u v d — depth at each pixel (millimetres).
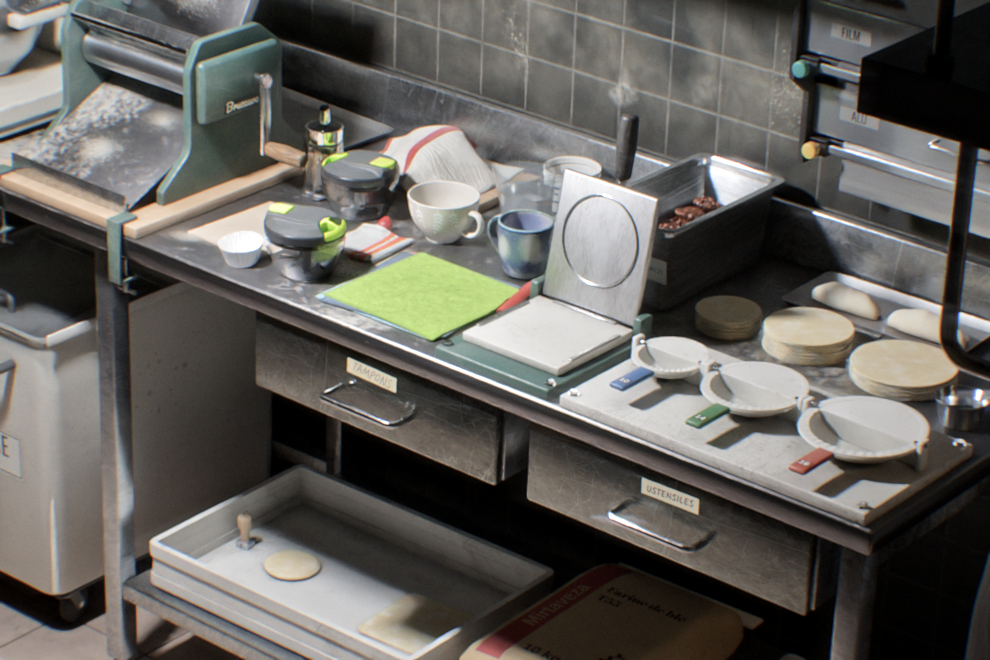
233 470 5370
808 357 4216
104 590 5309
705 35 4570
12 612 5225
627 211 4220
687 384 4106
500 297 4389
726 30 4540
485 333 4208
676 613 4687
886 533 3797
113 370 4768
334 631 4659
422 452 4296
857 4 3923
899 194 4303
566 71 4786
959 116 1968
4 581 5326
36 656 5089
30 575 5114
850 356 4258
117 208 4610
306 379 4415
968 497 4201
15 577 5150
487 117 4907
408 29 4993
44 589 5101
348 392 4362
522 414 4115
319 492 5165
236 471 5378
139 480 5162
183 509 5289
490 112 4898
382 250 4533
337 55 5109
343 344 4318
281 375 4451
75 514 5053
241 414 5334
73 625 5190
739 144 4596
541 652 4560
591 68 4748
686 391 4085
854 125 4310
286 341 4418
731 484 3896
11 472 5042
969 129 1966
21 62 5106
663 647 4593
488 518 5255
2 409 4996
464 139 4797
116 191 4644
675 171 4535
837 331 4250
